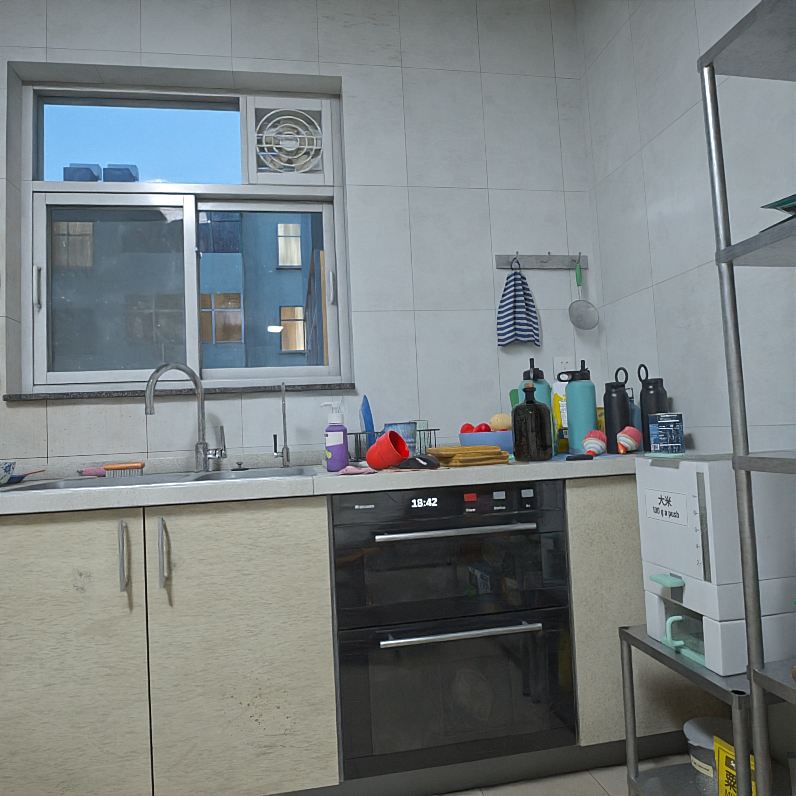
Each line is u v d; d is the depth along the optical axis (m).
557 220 2.204
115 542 1.327
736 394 1.009
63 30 1.934
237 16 2.041
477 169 2.161
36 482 1.710
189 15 2.012
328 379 2.122
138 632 1.322
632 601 1.538
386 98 2.117
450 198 2.134
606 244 2.124
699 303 1.653
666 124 1.760
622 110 1.986
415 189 2.113
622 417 1.780
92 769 1.286
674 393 1.777
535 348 2.153
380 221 2.082
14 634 1.277
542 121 2.221
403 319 2.073
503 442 1.798
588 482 1.538
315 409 1.998
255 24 2.051
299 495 1.383
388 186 2.096
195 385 1.789
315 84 2.134
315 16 2.091
